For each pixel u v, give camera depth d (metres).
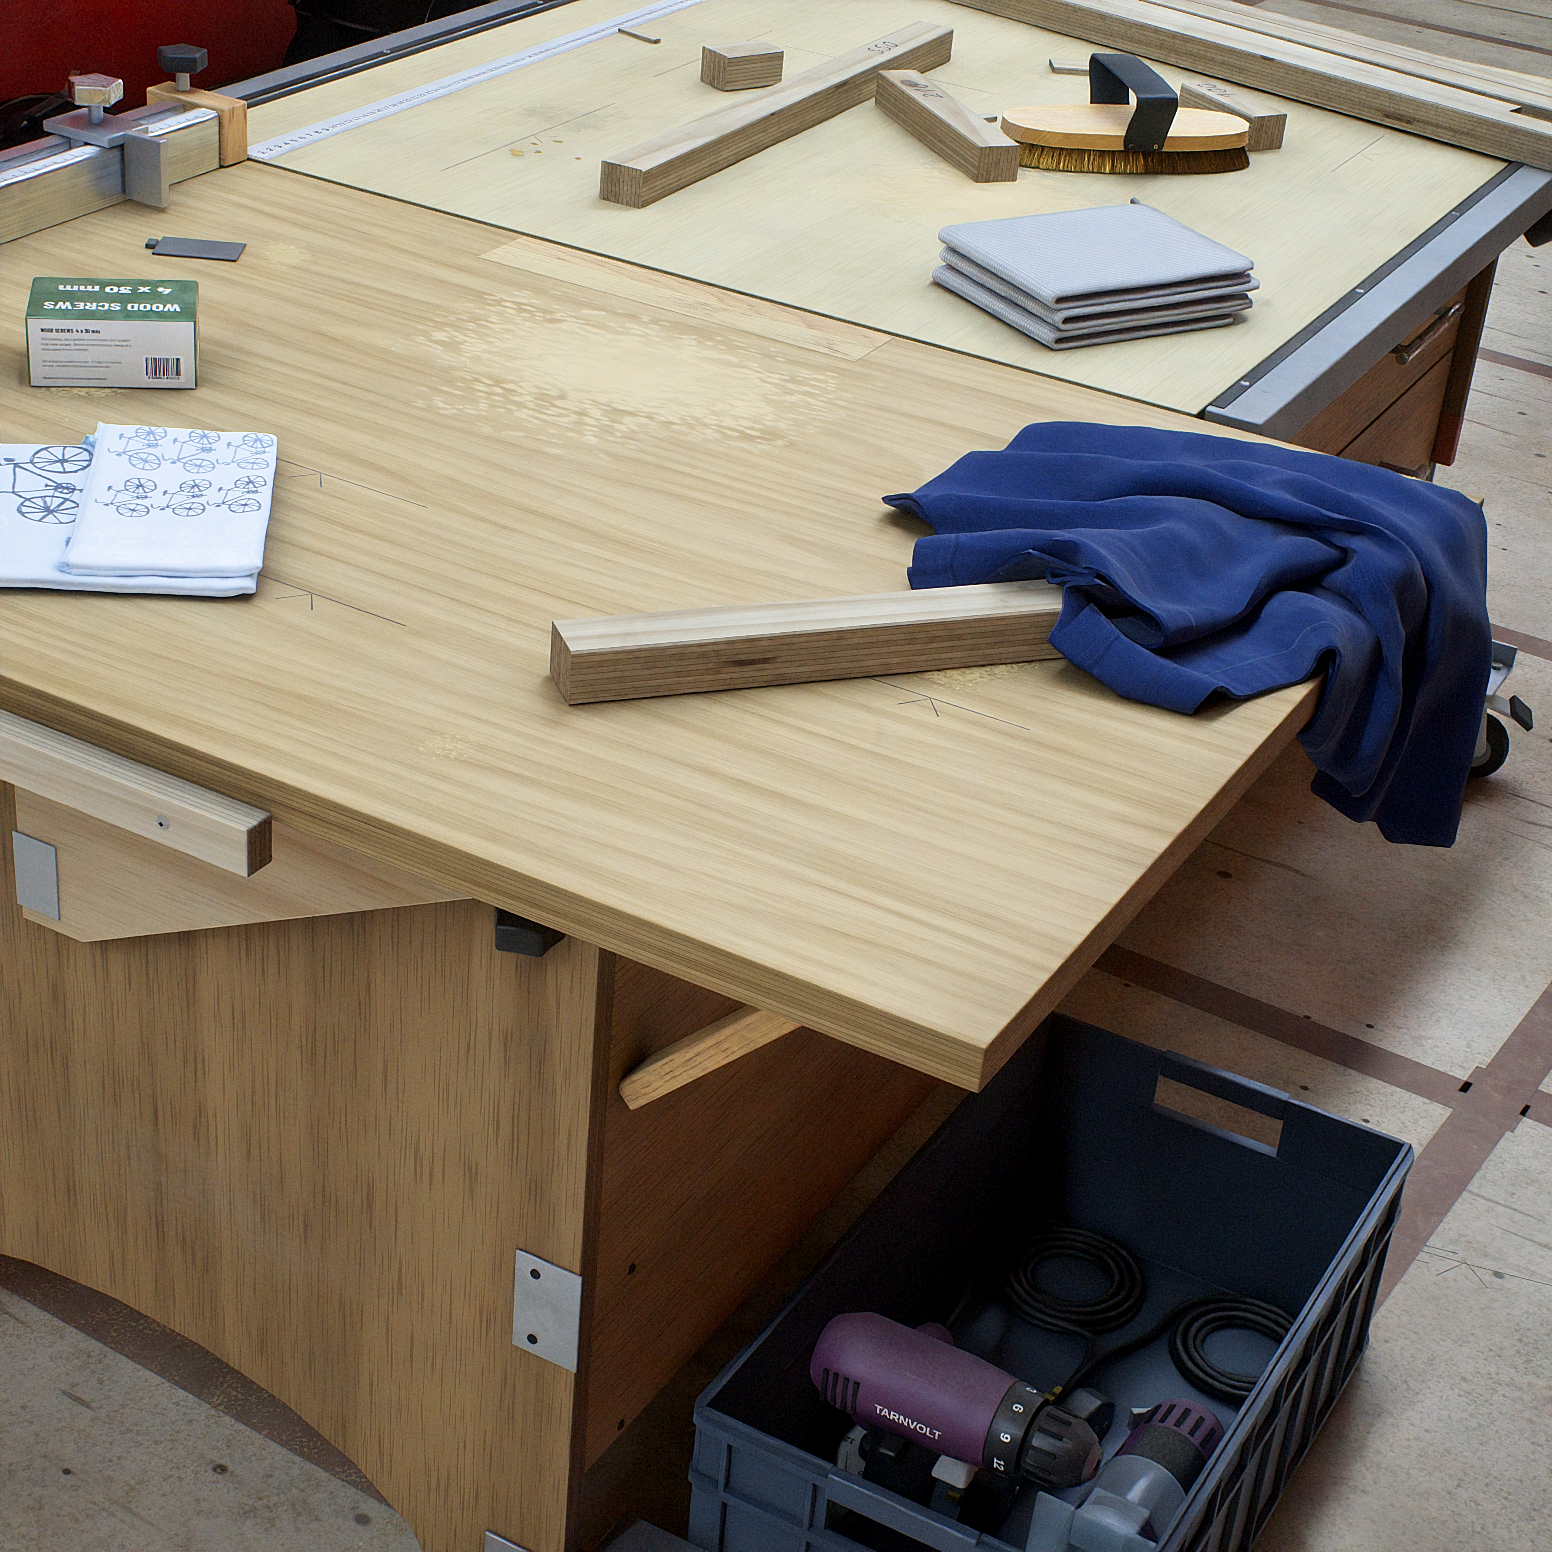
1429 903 2.670
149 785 1.306
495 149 2.144
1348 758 1.521
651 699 1.381
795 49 2.470
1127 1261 2.123
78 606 1.419
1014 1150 2.120
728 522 1.573
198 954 1.587
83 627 1.399
